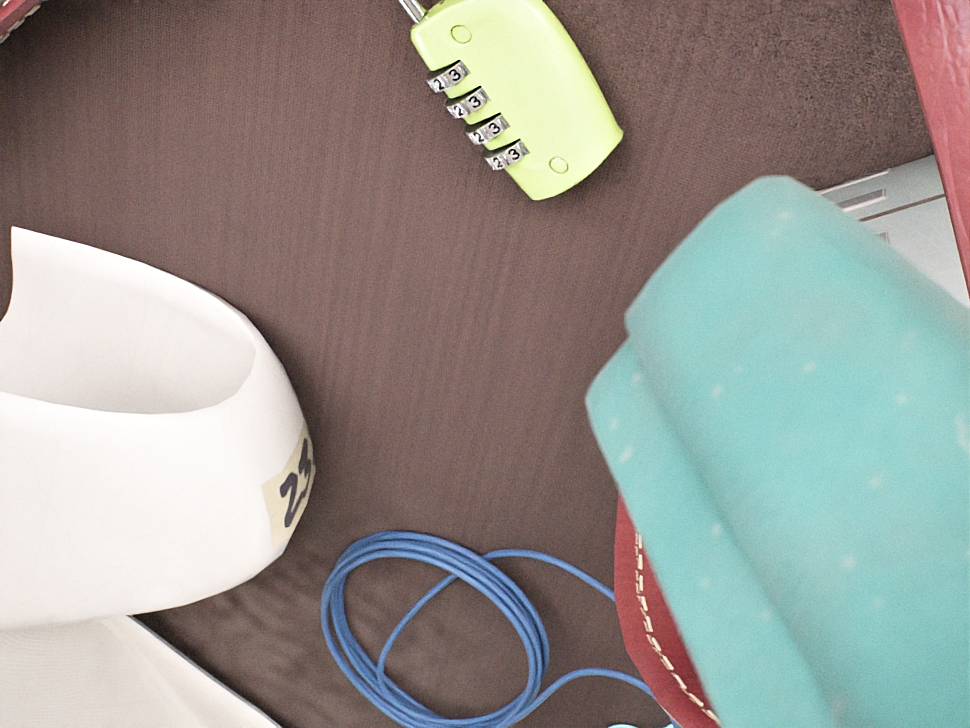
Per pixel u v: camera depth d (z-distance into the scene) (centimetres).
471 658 45.3
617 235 32.3
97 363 40.1
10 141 36.4
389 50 30.9
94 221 37.4
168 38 32.5
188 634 50.0
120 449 33.2
